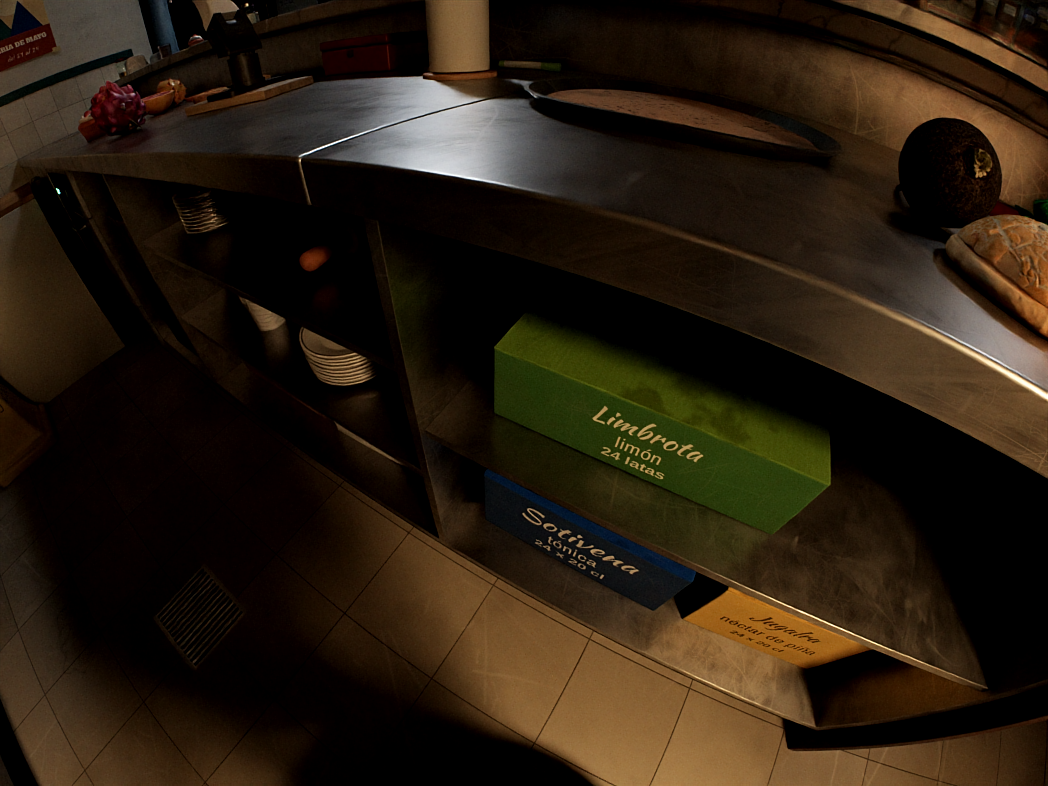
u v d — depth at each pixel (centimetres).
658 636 68.4
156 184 78.6
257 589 87.5
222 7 52.5
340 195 25.7
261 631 80.7
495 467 51.3
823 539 41.7
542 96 32.4
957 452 48.3
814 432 38.1
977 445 44.7
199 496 104.7
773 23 42.5
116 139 58.4
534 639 81.2
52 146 110.3
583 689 73.4
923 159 18.6
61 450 114.0
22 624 71.1
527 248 20.9
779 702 56.8
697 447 40.8
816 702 55.3
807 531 42.6
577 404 46.6
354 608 85.8
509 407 54.1
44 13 100.1
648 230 16.7
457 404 58.3
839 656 51.9
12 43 95.4
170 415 126.1
